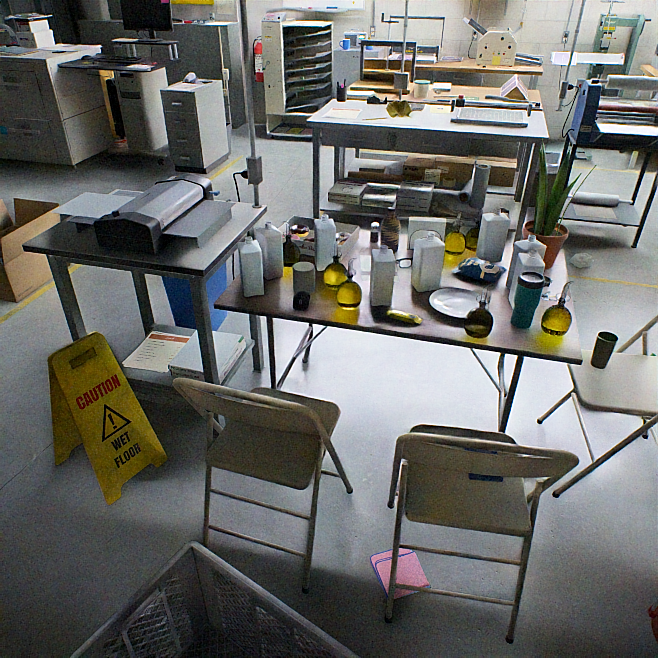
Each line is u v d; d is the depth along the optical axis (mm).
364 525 2042
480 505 1577
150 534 2009
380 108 3911
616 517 2073
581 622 1745
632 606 1788
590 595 1819
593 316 3239
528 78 5928
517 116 3591
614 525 2044
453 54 5995
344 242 2294
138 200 2104
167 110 5054
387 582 1842
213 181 5188
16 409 2564
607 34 5230
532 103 3667
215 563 1481
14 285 3313
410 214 3954
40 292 3460
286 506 2112
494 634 1713
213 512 2089
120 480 2136
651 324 2130
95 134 5681
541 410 2564
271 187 5055
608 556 1938
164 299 3392
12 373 2786
